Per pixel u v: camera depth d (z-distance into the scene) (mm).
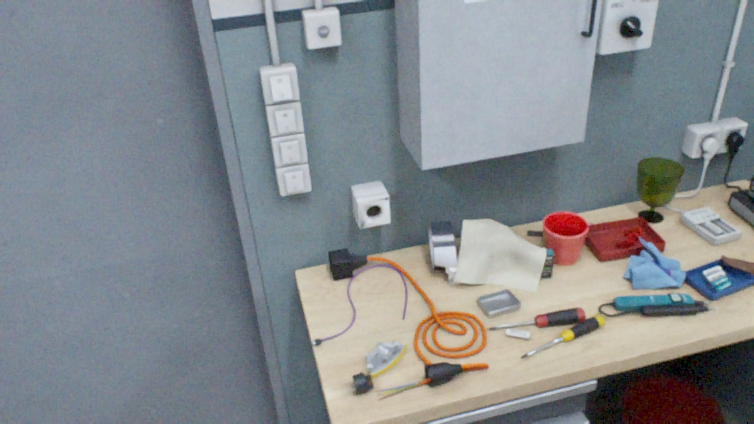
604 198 1751
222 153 1538
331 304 1469
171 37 1401
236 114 1361
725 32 1574
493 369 1277
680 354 1326
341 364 1311
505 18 1231
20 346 1703
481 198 1643
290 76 1309
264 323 1672
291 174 1413
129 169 1530
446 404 1216
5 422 1818
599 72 1540
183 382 1911
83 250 1608
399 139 1493
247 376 1964
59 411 1847
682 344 1310
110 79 1414
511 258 1489
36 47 1343
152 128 1494
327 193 1518
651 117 1650
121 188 1550
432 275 1538
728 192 1773
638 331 1344
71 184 1513
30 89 1382
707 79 1634
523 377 1256
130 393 1881
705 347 1336
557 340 1319
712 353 2180
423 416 1216
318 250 1595
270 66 1318
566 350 1310
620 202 1774
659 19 1507
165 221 1625
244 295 1806
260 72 1302
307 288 1522
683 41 1556
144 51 1402
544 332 1356
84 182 1518
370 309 1447
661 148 1712
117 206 1571
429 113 1294
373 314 1433
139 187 1560
